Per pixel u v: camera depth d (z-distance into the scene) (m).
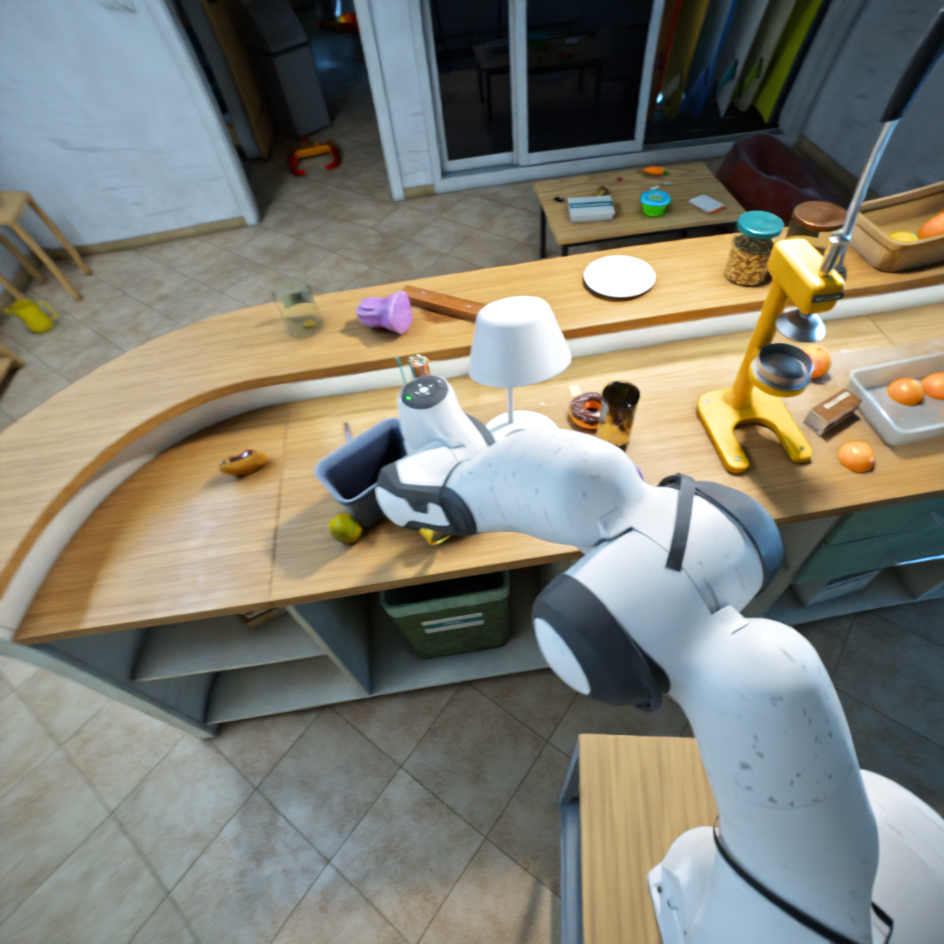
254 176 4.309
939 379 1.237
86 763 1.788
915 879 0.451
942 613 1.847
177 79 3.112
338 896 1.520
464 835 1.590
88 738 1.835
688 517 0.429
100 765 1.780
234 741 1.797
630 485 0.455
